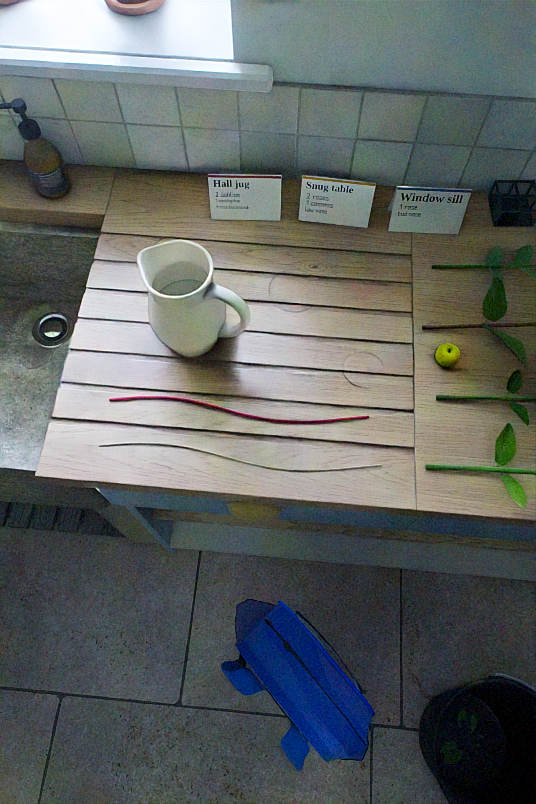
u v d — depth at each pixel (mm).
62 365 1195
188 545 1550
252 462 831
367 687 1517
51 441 844
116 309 940
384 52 834
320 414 863
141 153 1031
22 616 1586
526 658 1547
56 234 1056
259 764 1444
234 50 851
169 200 1037
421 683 1521
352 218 1001
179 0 924
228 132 973
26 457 876
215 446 841
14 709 1492
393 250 992
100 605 1599
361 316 936
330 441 850
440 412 865
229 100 916
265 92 898
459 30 796
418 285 962
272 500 826
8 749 1455
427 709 1447
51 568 1640
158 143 1007
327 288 958
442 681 1523
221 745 1460
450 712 1486
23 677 1524
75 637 1565
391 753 1455
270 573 1637
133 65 859
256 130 965
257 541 1555
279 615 1209
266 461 832
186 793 1418
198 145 1004
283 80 888
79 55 868
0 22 900
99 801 1410
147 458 833
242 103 920
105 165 1066
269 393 877
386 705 1500
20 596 1608
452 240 1001
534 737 1338
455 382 886
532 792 1283
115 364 897
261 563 1648
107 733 1471
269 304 949
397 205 970
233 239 1000
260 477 822
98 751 1454
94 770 1437
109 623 1580
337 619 1586
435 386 883
